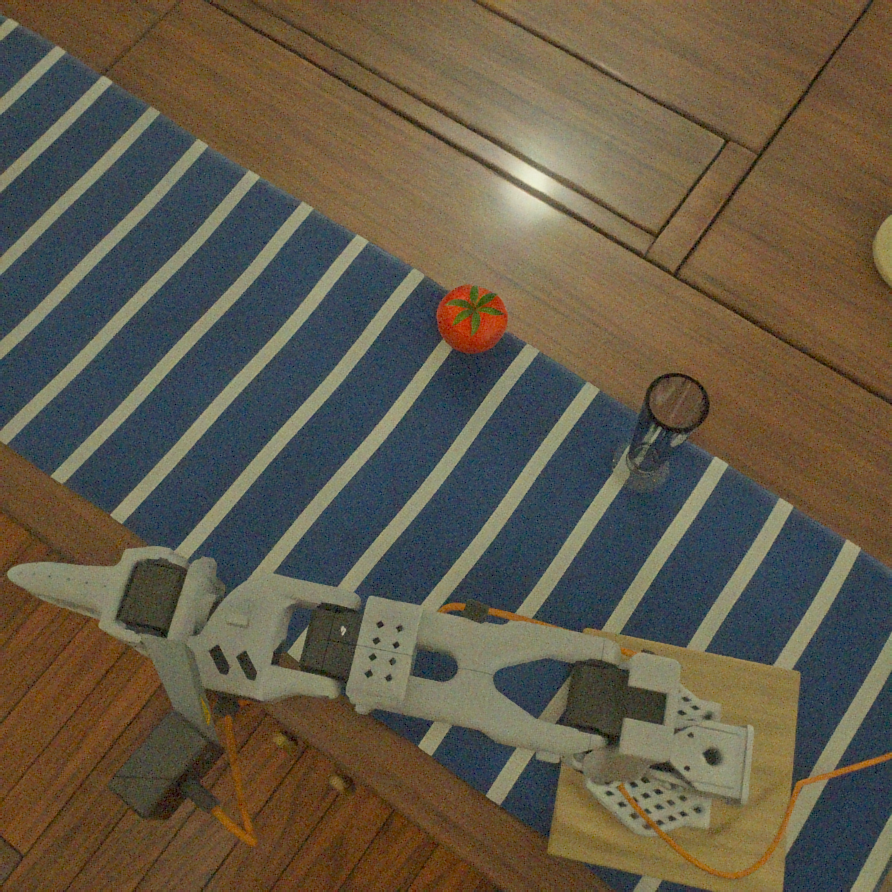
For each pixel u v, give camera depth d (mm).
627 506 786
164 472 793
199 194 885
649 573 768
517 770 715
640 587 764
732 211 885
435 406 815
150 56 942
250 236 870
